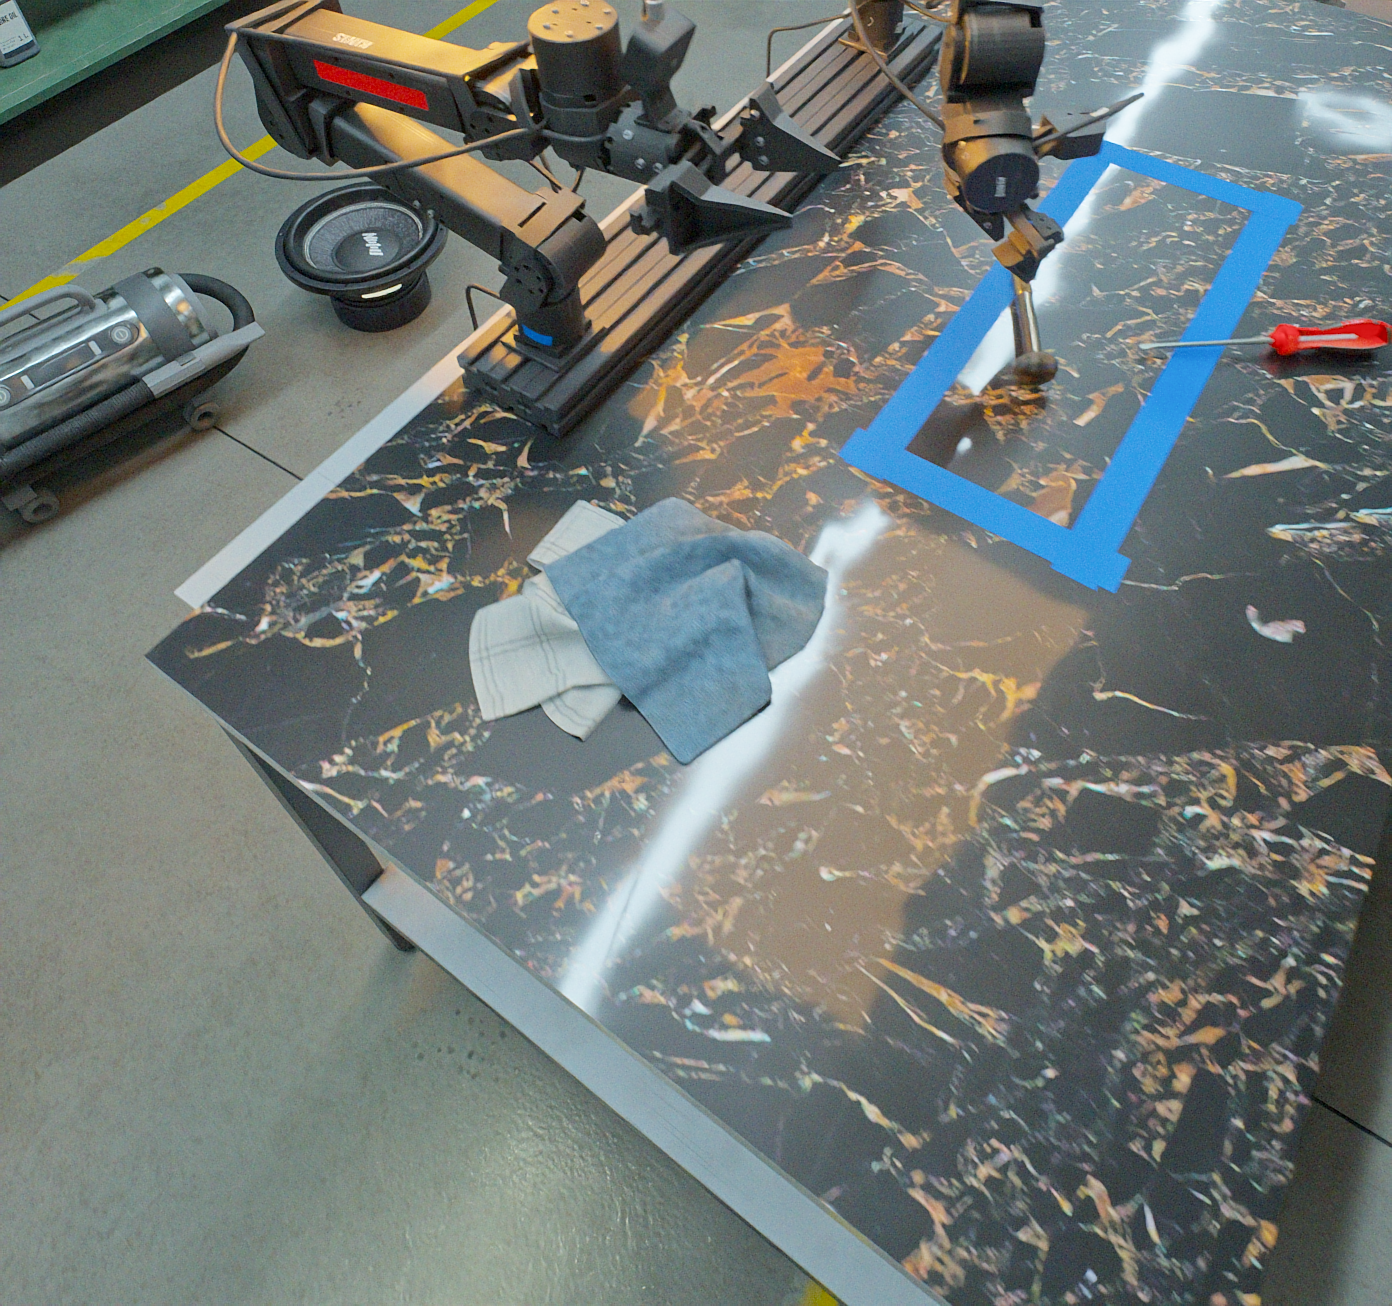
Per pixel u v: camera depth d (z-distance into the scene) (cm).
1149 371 104.1
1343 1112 125.9
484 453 98.2
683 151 76.4
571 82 74.9
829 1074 65.7
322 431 196.7
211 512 184.8
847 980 69.1
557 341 98.8
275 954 138.3
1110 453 97.5
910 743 79.5
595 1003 68.4
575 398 98.5
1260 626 85.7
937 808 76.3
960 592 88.0
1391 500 93.7
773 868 73.7
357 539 92.1
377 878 122.3
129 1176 123.0
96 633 169.5
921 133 130.6
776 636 84.7
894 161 127.0
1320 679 82.6
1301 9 149.2
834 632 85.7
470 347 101.6
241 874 144.9
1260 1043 66.5
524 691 82.3
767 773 78.1
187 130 260.4
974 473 96.1
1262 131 130.2
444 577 89.5
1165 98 135.1
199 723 159.3
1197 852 74.1
